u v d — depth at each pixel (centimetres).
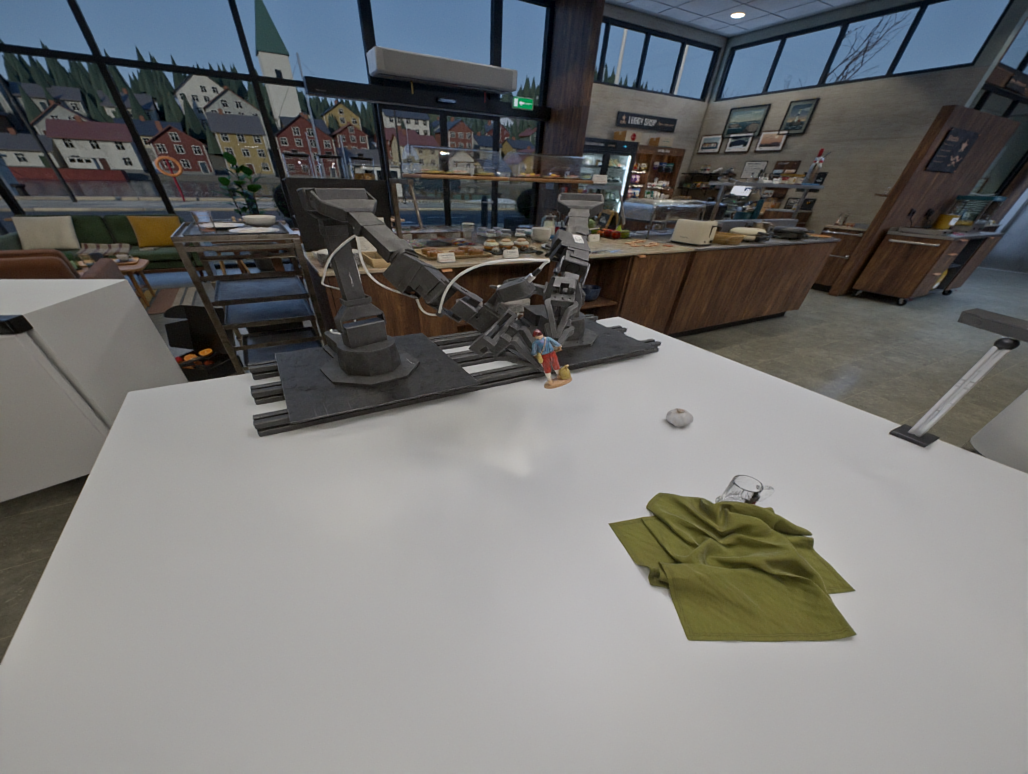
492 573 50.3
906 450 77.2
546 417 83.7
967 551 55.8
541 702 38.0
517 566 51.3
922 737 36.5
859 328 370.9
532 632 43.9
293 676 39.3
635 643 43.2
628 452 73.8
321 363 94.6
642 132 666.2
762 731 36.5
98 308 146.7
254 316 181.2
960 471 71.9
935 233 404.4
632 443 76.3
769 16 551.1
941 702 39.1
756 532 54.3
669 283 275.5
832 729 36.8
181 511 57.7
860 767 34.5
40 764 33.0
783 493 65.2
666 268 264.9
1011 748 36.0
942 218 452.0
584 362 100.6
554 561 52.1
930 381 271.0
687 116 687.8
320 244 209.6
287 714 36.5
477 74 477.1
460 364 103.2
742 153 669.7
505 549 53.6
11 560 127.1
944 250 401.4
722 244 287.6
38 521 141.3
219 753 33.9
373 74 450.2
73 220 404.2
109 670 39.3
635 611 46.4
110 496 59.8
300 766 33.4
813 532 58.0
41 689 37.7
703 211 314.1
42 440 134.3
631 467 69.9
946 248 399.9
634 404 89.8
